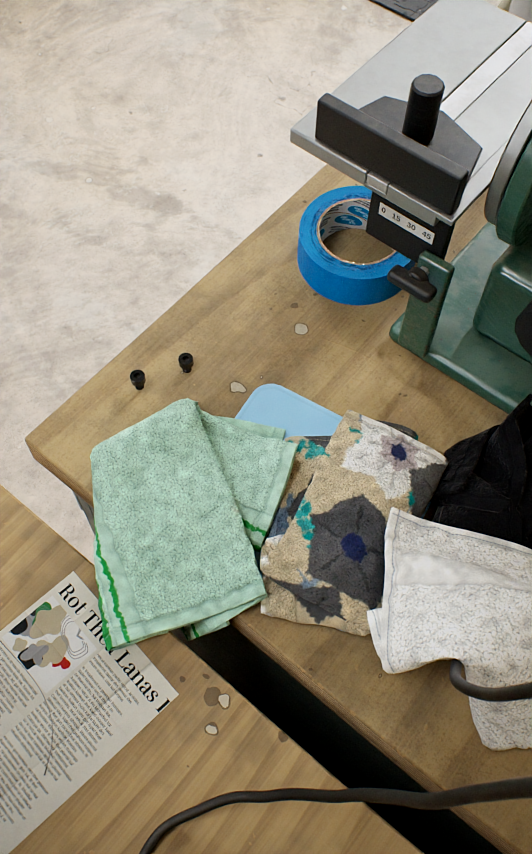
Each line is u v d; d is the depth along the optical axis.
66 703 0.604
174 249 1.863
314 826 0.565
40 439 0.712
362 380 0.744
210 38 2.225
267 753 0.588
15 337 1.739
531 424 0.700
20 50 2.196
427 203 0.609
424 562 0.599
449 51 0.693
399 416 0.726
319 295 0.792
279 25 2.254
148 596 0.634
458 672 0.512
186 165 1.993
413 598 0.587
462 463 0.669
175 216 1.912
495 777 0.581
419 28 0.708
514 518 0.641
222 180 1.969
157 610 0.629
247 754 0.587
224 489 0.649
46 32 2.233
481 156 0.633
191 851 0.557
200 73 2.156
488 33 0.705
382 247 0.822
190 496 0.649
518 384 0.719
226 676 0.922
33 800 0.571
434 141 0.631
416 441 0.673
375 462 0.658
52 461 0.702
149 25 2.251
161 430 0.668
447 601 0.574
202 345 0.762
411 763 0.587
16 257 1.846
